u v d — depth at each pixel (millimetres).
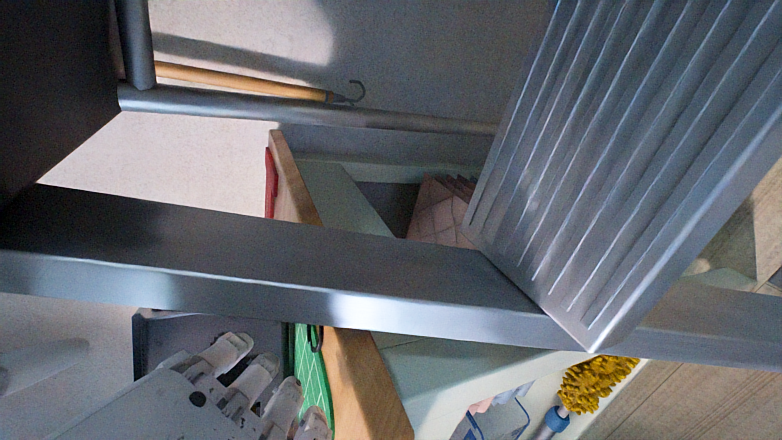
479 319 126
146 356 243
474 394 234
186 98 231
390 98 651
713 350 146
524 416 681
